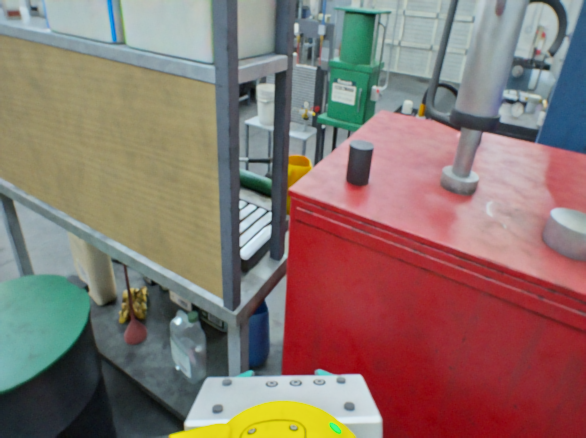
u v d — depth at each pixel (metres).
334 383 0.215
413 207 0.781
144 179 1.040
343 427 0.148
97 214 1.235
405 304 0.759
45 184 1.354
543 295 0.616
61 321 1.204
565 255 0.666
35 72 1.144
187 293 1.114
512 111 2.455
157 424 1.756
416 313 0.753
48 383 1.102
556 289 0.603
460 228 0.723
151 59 0.870
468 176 0.848
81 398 1.235
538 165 1.031
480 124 0.768
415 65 9.580
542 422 0.691
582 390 0.635
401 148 1.073
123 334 1.809
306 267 0.863
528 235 0.717
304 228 0.828
